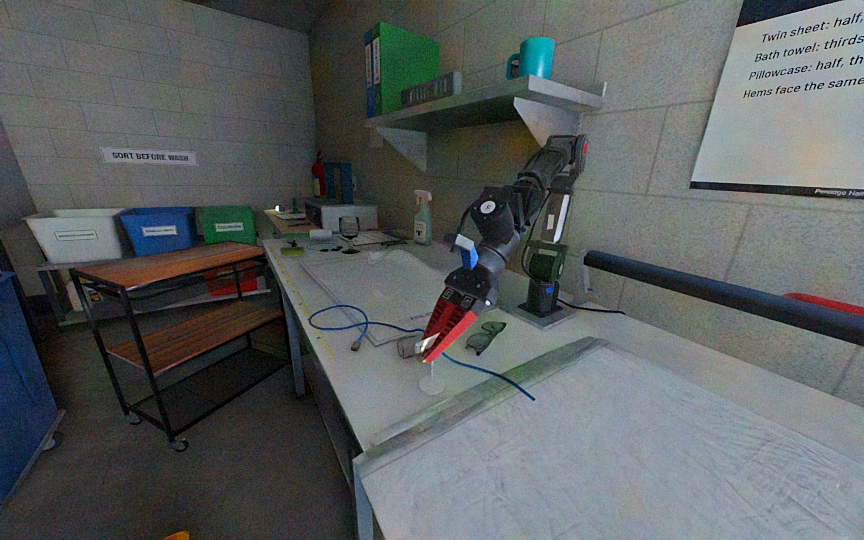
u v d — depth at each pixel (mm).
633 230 814
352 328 704
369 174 2239
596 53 822
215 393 1580
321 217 1774
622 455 407
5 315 1128
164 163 2658
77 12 2183
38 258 2411
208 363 1972
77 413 1550
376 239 1548
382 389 516
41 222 2051
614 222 851
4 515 1104
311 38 2886
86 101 2321
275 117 3015
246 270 1536
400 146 1486
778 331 618
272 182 3159
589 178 890
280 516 1140
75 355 1992
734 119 619
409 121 1199
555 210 751
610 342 677
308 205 1996
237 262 1468
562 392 519
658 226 764
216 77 2692
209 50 2618
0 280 1121
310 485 1254
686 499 354
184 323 1599
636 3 730
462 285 510
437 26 1347
